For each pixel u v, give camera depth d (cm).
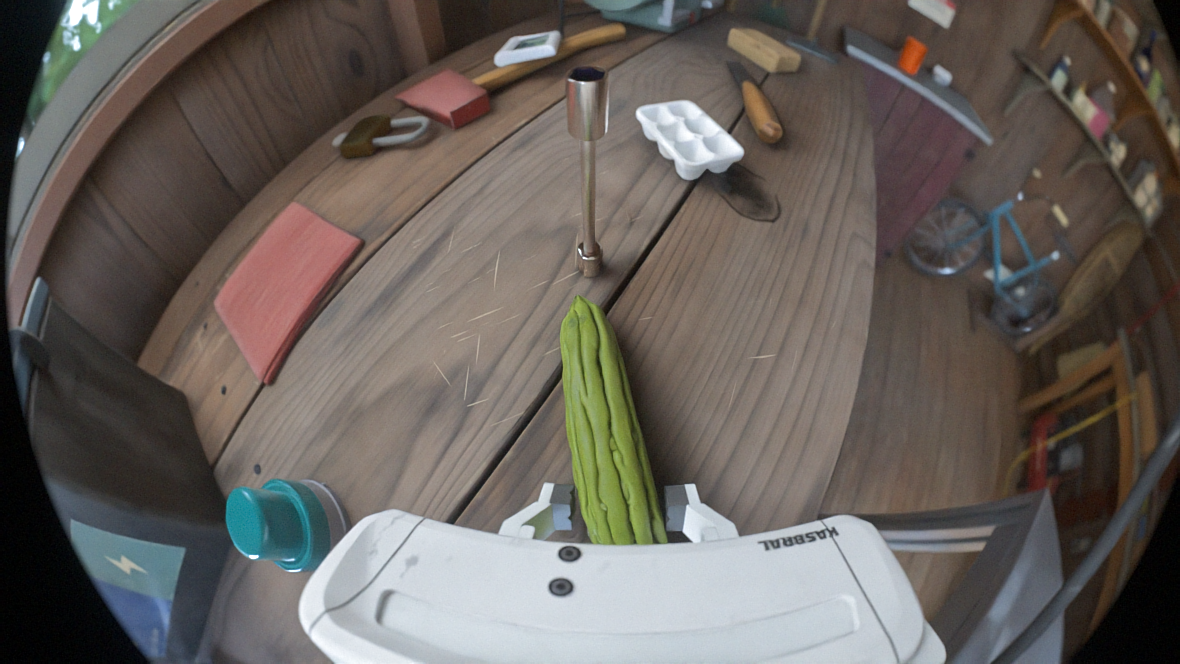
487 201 27.2
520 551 9.0
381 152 31.4
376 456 15.8
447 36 52.0
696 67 43.7
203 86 18.4
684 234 25.8
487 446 17.0
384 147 31.9
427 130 31.7
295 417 16.0
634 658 5.1
